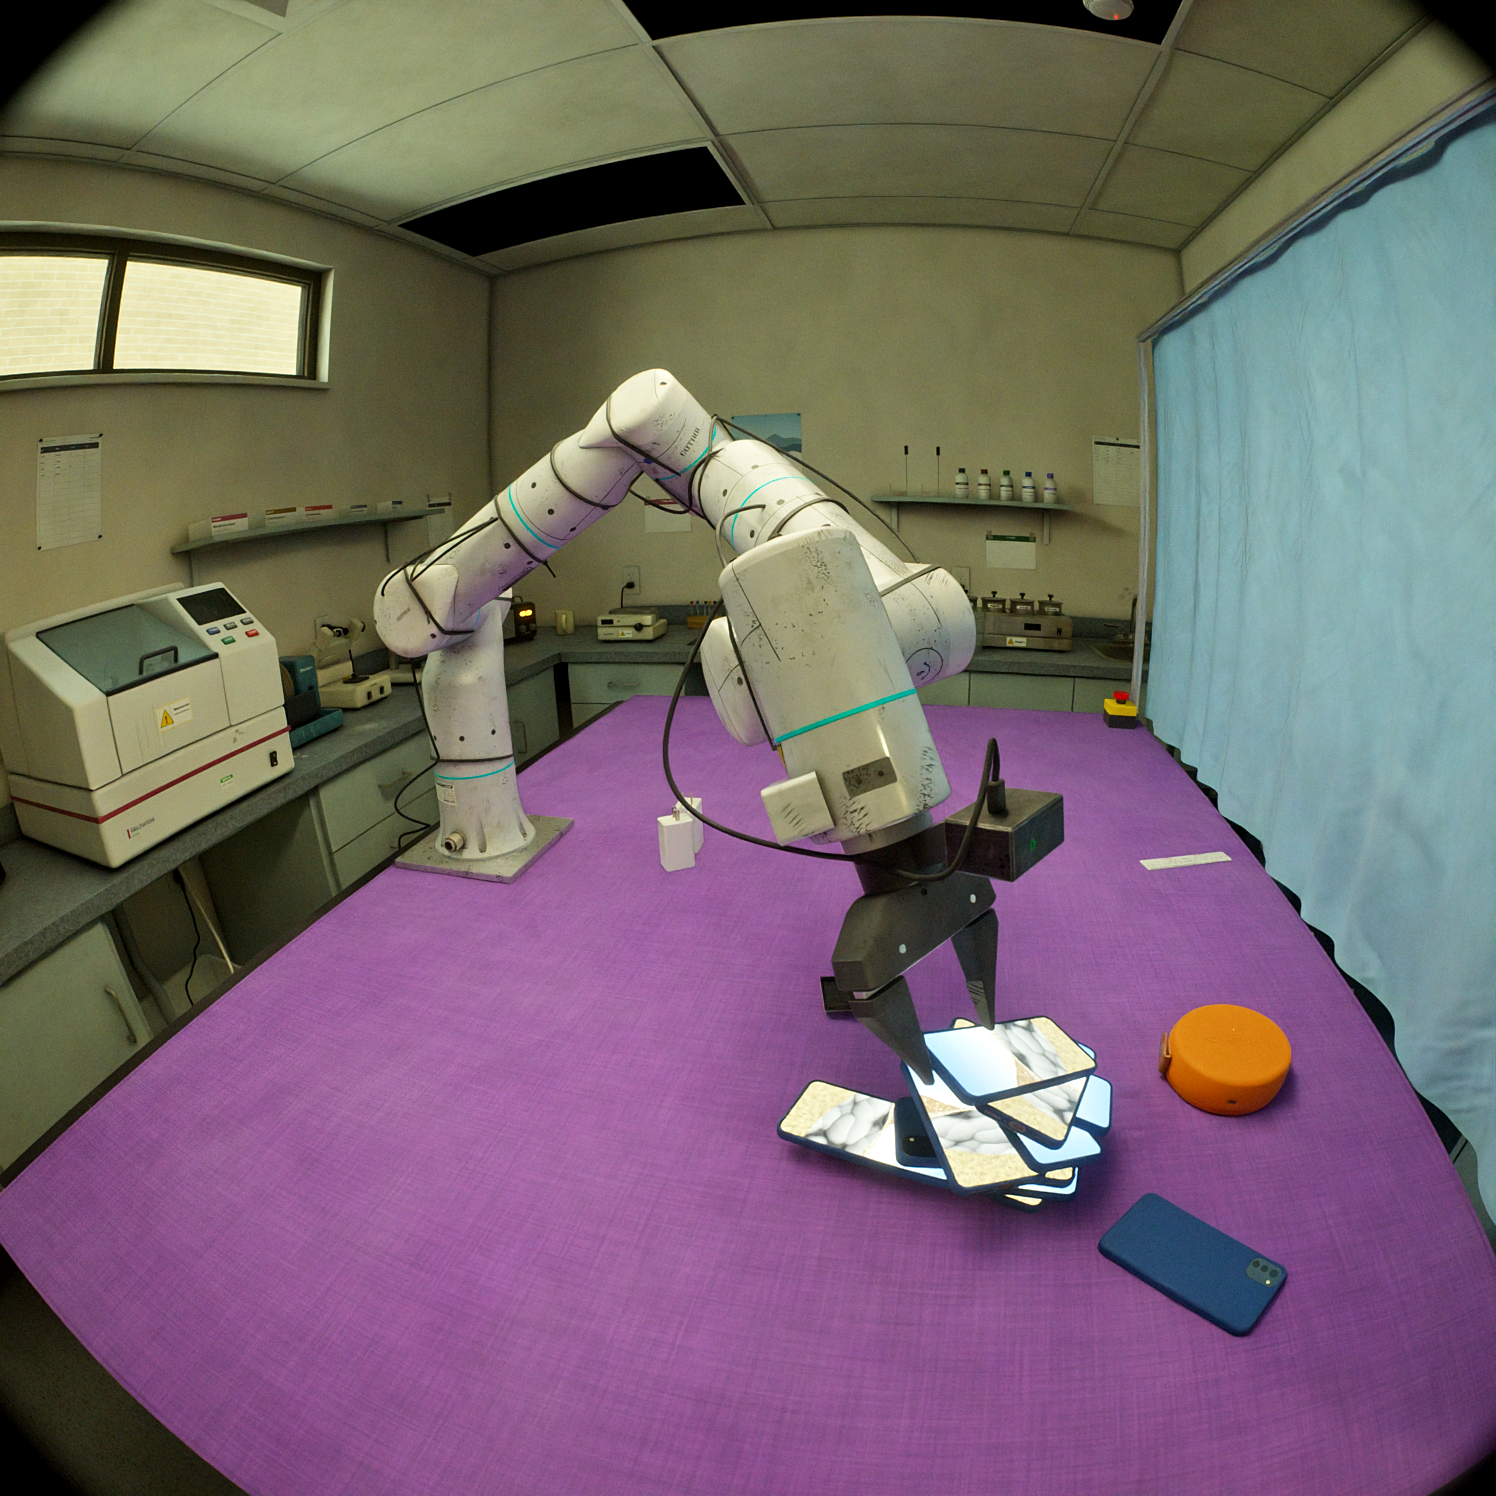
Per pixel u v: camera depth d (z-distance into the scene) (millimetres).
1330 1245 358
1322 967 706
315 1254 402
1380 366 553
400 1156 521
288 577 1987
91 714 867
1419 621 562
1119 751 1496
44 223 689
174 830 1071
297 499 1967
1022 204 2064
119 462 1246
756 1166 540
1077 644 2660
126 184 879
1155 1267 387
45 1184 351
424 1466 255
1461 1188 344
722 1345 378
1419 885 576
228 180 1202
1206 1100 532
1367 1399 213
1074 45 985
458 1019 712
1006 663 2348
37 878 888
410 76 1042
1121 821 1153
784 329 2678
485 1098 603
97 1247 320
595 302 2763
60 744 866
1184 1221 420
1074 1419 292
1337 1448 189
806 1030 709
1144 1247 407
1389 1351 241
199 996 1510
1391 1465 147
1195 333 1143
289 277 1708
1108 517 2670
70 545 1147
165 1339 272
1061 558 2766
